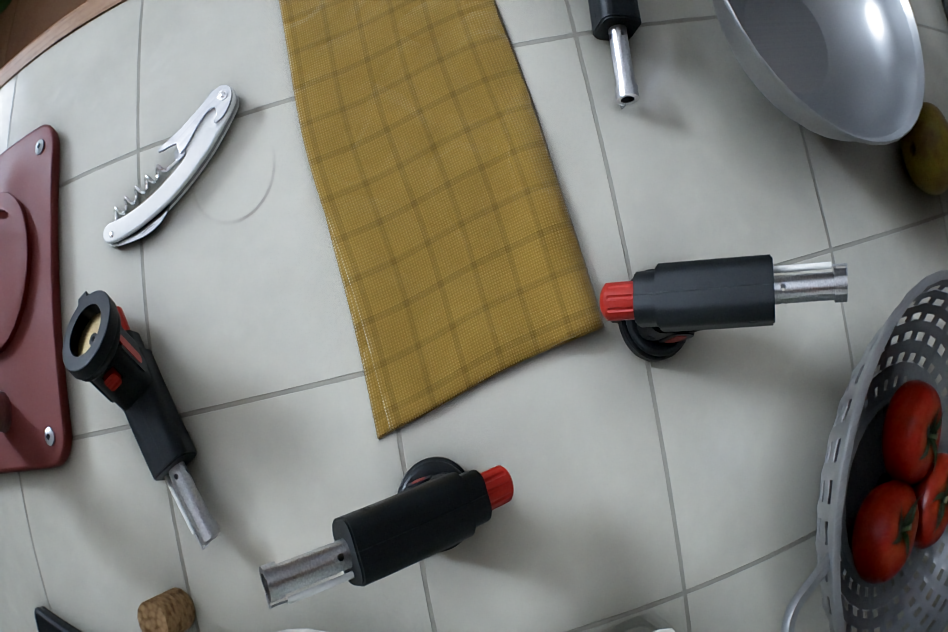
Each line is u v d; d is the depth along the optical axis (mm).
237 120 389
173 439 336
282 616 349
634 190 389
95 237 377
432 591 354
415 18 399
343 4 399
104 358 301
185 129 375
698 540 361
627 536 361
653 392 373
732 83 402
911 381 323
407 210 381
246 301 374
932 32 425
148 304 372
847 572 334
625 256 383
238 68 394
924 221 395
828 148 398
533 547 359
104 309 309
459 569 356
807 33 403
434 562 357
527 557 358
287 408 366
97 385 316
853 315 383
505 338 371
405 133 388
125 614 343
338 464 363
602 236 385
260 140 388
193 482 345
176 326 371
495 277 377
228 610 348
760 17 403
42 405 348
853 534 320
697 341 378
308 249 379
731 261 304
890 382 349
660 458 368
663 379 374
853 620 314
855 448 341
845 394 302
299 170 386
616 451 368
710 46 405
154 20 399
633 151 393
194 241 378
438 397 366
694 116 397
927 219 395
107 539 350
